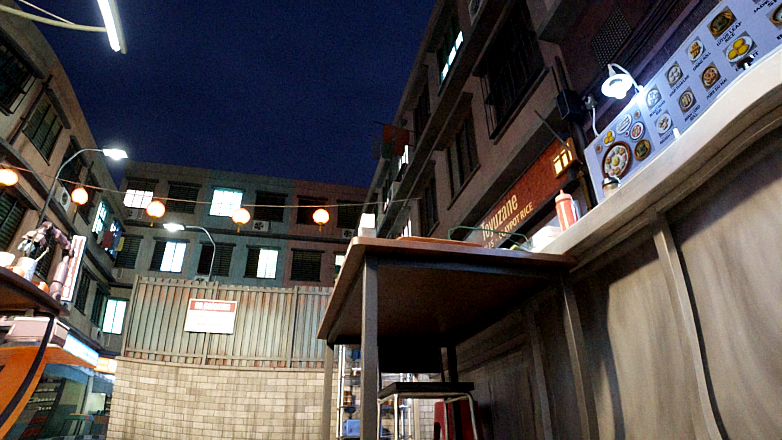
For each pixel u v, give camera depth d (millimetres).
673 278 1146
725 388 972
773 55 787
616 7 4221
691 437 1043
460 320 2093
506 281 1615
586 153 4400
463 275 1549
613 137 4019
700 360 1034
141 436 4343
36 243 1996
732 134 956
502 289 1696
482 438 2549
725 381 975
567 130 4951
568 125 4921
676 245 1224
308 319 5574
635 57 3951
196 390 4764
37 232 2014
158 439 4386
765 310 902
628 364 1357
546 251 1580
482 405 2725
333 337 2160
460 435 2224
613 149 4006
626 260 1429
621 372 1383
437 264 1387
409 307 1882
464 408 2583
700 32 2966
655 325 1268
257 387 4954
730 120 867
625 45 4035
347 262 1414
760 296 917
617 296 1452
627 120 3846
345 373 5277
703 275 1108
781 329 871
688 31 3243
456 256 1394
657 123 3473
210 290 5436
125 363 4666
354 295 1592
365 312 1247
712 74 2864
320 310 5667
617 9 4200
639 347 1321
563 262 1461
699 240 1138
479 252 1386
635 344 1341
